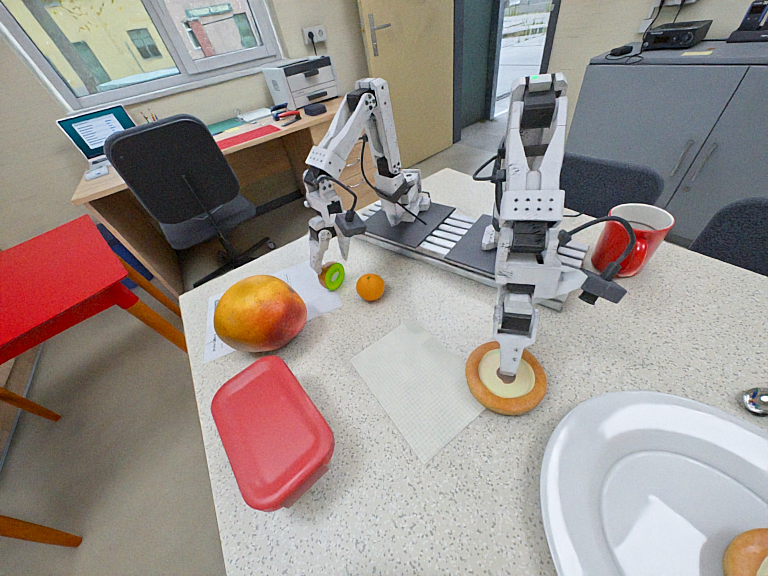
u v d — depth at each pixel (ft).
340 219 1.349
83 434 4.081
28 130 5.136
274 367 1.211
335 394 1.313
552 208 0.858
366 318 1.613
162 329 2.994
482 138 9.915
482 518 0.928
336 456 1.125
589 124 5.084
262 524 1.004
